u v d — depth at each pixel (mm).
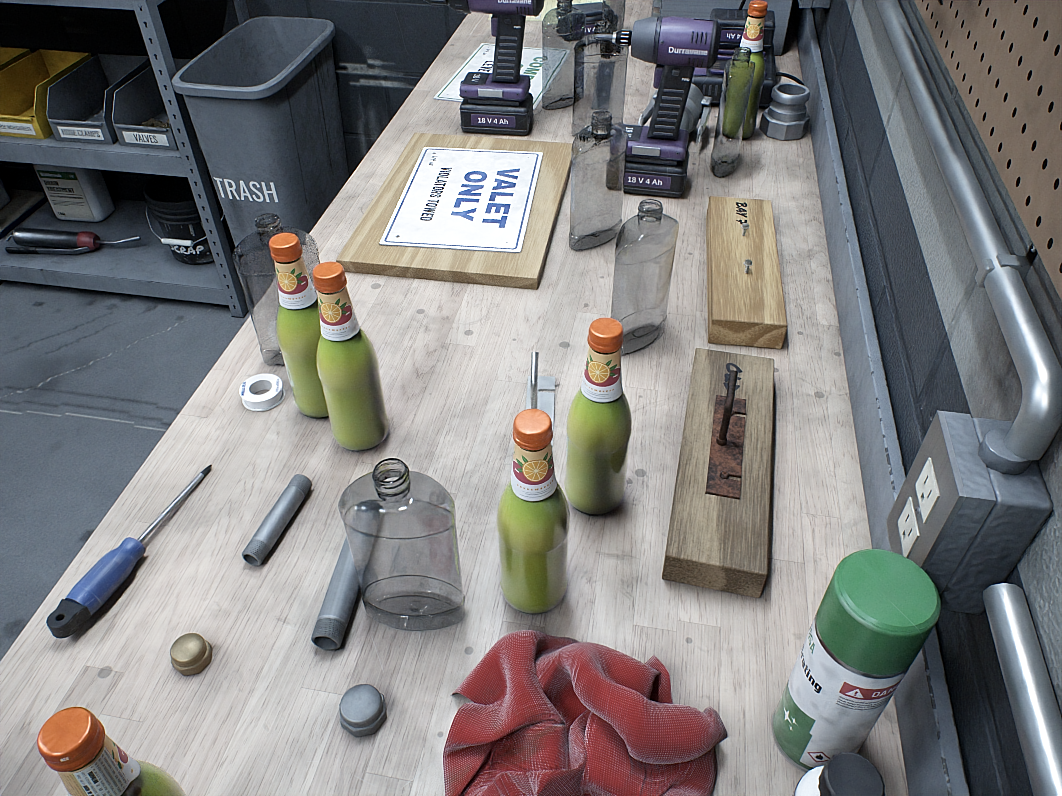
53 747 420
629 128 1254
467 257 1113
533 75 1624
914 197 834
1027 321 511
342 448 877
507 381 954
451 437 887
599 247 1164
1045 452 500
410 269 1101
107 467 2073
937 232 751
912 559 554
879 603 497
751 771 622
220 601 737
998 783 510
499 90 1375
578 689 616
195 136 2160
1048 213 489
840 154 1207
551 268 1126
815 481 836
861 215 1052
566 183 1299
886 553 524
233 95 1952
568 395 935
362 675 683
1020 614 482
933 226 764
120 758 456
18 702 668
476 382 953
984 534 505
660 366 971
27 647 705
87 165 2252
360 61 2385
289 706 664
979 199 621
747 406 864
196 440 887
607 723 616
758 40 1300
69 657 698
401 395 938
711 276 1043
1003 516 492
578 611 727
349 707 639
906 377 789
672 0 1652
